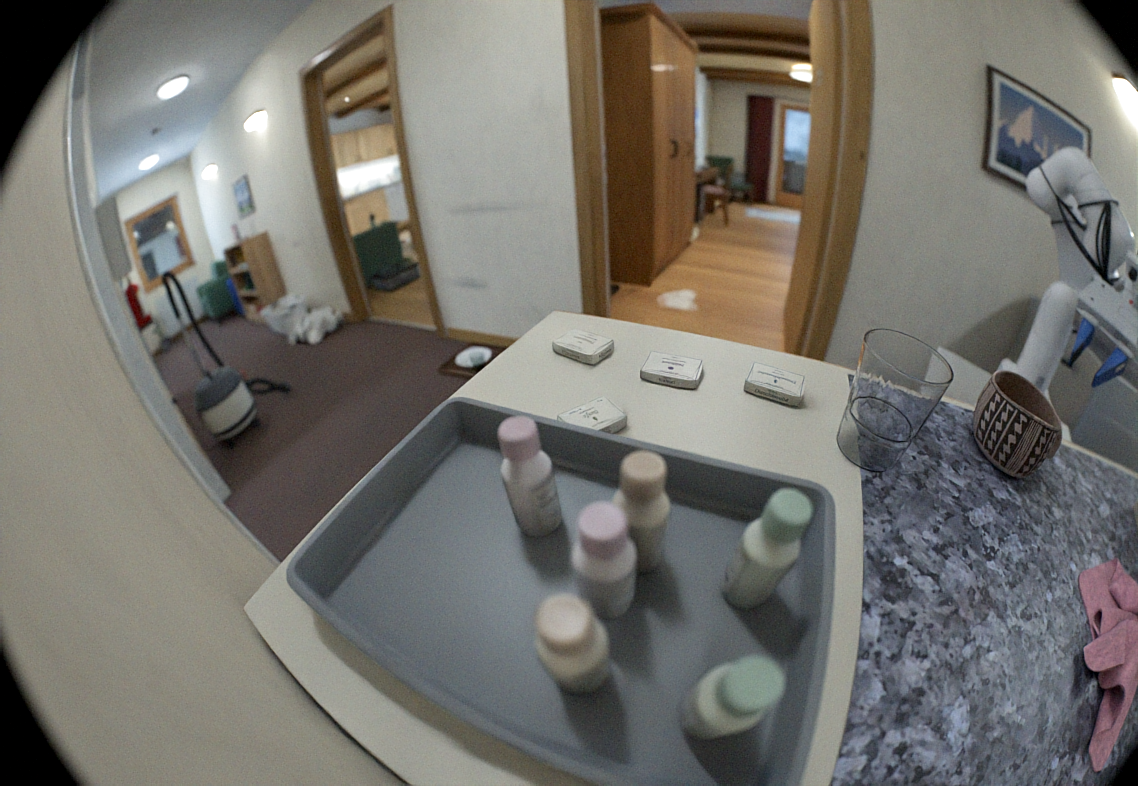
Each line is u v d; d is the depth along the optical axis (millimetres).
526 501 219
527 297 1902
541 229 1629
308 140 1753
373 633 186
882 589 191
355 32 1147
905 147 804
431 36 1127
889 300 1156
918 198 885
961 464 261
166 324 3198
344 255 2388
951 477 252
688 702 129
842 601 193
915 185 865
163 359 2953
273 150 1941
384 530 248
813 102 1408
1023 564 167
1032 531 185
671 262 3323
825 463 285
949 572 186
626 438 264
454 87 1293
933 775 85
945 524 217
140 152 1365
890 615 176
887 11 497
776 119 5530
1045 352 334
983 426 255
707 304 2560
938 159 759
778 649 174
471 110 1352
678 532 243
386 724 146
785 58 3086
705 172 3994
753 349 428
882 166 891
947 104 613
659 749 139
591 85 1158
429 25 1085
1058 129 341
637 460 180
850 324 1291
